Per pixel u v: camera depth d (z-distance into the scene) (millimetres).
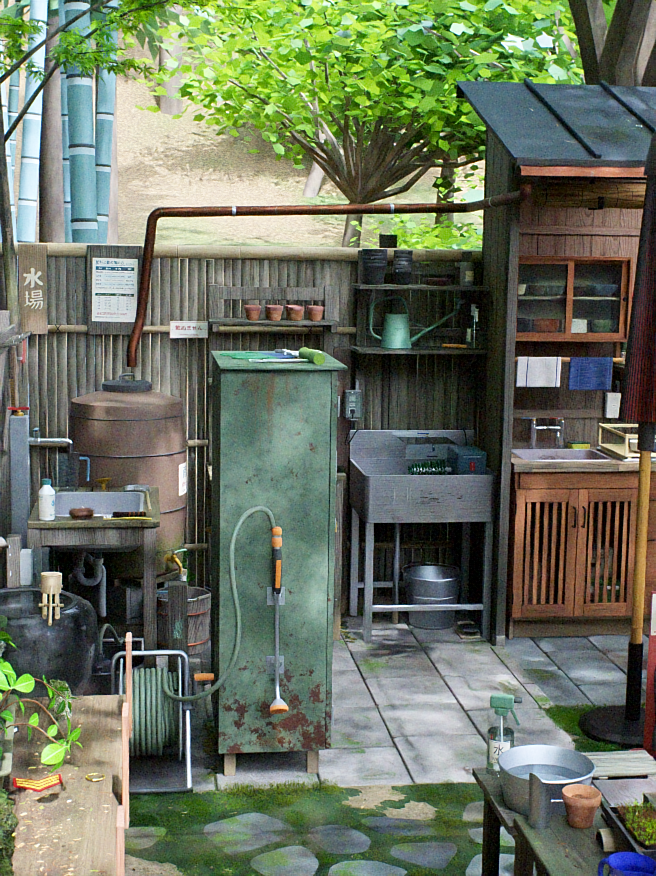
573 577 6324
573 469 6235
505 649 6199
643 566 5069
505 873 3983
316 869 3990
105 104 7702
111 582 6057
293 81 14022
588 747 5002
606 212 6622
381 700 5479
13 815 2325
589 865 2939
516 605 6308
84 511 5183
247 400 4479
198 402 6596
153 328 6491
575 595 6338
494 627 6252
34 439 5429
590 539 6313
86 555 5709
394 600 6558
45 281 6381
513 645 6263
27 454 5414
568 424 6752
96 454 5974
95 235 7270
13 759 2993
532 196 5960
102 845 2575
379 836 4220
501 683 5715
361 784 4627
